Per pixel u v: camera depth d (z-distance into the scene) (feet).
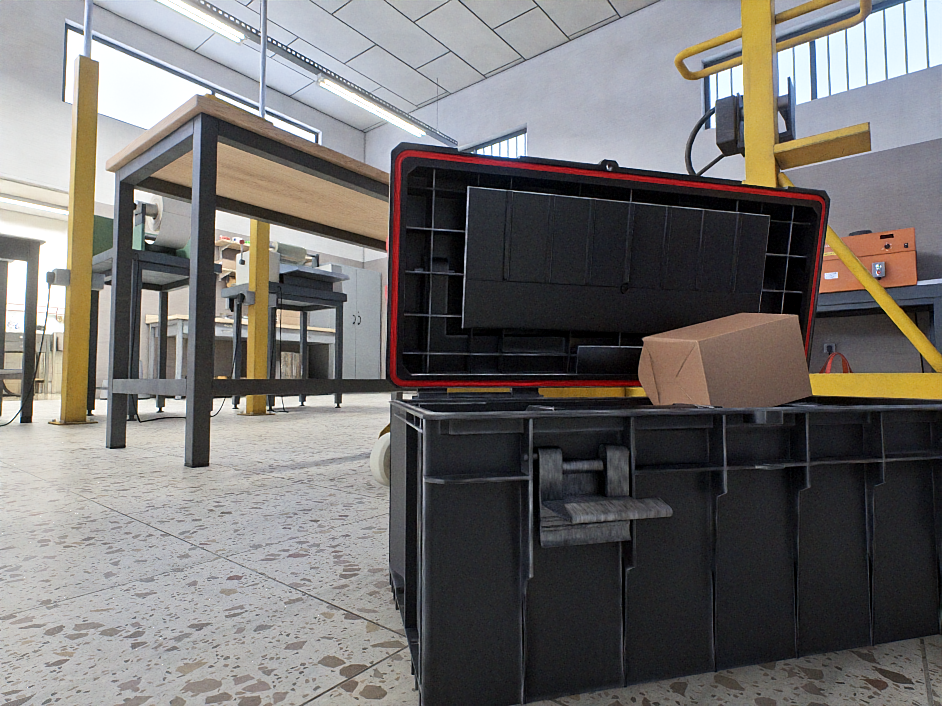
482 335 1.915
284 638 1.301
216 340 20.516
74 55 17.418
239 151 4.651
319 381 4.713
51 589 1.605
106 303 17.643
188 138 4.118
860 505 1.276
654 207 1.948
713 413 1.125
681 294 2.028
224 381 4.035
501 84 21.475
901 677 1.130
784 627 1.203
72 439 5.665
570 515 0.881
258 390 4.252
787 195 2.069
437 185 1.880
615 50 18.400
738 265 2.073
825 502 1.250
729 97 5.399
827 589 1.239
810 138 4.644
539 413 1.041
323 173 4.820
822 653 1.227
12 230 25.171
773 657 1.191
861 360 13.729
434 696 0.994
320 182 5.381
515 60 20.794
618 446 1.067
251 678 1.126
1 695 1.066
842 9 14.339
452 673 1.005
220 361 20.615
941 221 12.855
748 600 1.182
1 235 7.680
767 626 1.191
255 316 9.579
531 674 1.045
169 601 1.518
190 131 4.064
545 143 20.045
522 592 1.043
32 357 7.942
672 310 2.027
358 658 1.207
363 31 19.028
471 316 1.830
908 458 1.260
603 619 1.090
